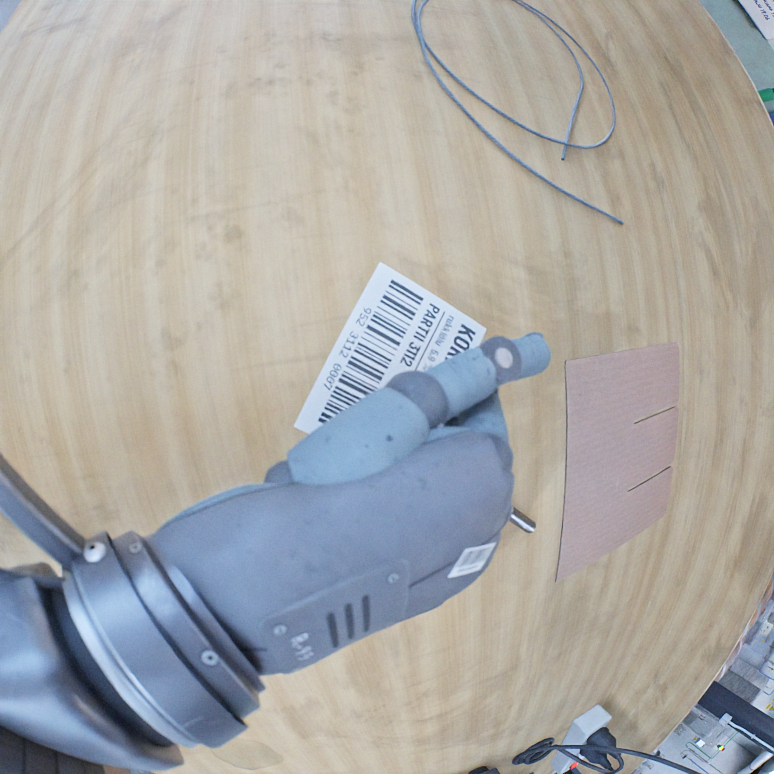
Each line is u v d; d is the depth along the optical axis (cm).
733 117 13.9
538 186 22.0
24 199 12.8
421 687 24.4
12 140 11.1
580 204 23.1
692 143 19.9
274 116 17.0
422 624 23.3
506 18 19.9
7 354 13.9
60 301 14.9
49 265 14.3
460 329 21.3
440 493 9.0
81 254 15.0
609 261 24.3
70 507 16.0
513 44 20.3
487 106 20.4
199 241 17.0
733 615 19.7
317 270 18.9
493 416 12.2
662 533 31.3
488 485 9.6
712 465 26.0
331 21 16.6
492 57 20.0
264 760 21.5
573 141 22.6
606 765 26.2
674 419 28.7
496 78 20.3
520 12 20.1
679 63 15.8
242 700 5.5
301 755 22.5
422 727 25.5
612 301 24.7
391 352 20.4
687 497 29.2
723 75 12.0
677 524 30.4
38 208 13.3
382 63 18.1
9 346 13.9
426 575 9.3
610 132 23.4
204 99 15.6
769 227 15.4
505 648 26.3
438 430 10.8
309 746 22.5
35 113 11.3
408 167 19.5
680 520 30.0
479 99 20.0
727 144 16.1
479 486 9.5
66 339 15.3
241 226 17.5
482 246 21.3
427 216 20.1
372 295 19.8
